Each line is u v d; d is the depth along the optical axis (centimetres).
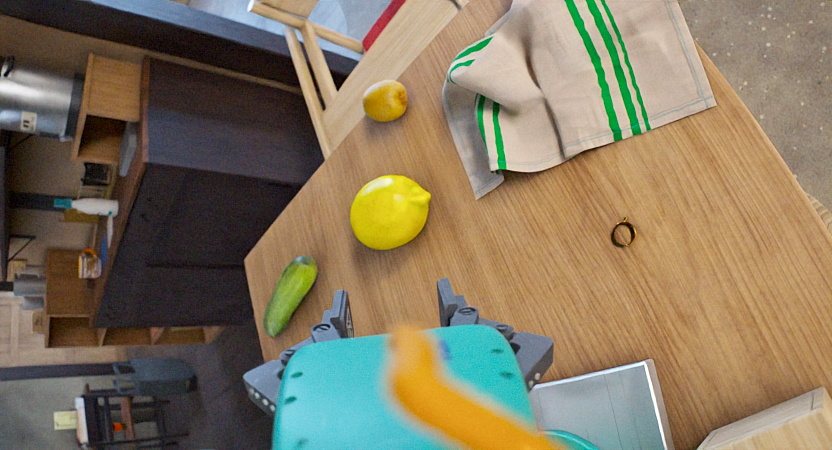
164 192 133.0
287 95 172.8
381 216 47.4
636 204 35.8
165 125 129.1
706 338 30.9
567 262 39.8
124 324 202.4
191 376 301.7
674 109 33.7
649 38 35.1
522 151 42.9
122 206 136.0
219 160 136.4
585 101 38.8
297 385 18.0
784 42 83.1
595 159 38.6
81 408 325.5
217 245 174.2
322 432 14.9
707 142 31.9
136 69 135.1
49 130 118.1
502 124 44.6
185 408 326.4
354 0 197.7
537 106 42.7
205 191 143.4
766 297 28.2
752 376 28.2
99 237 175.4
